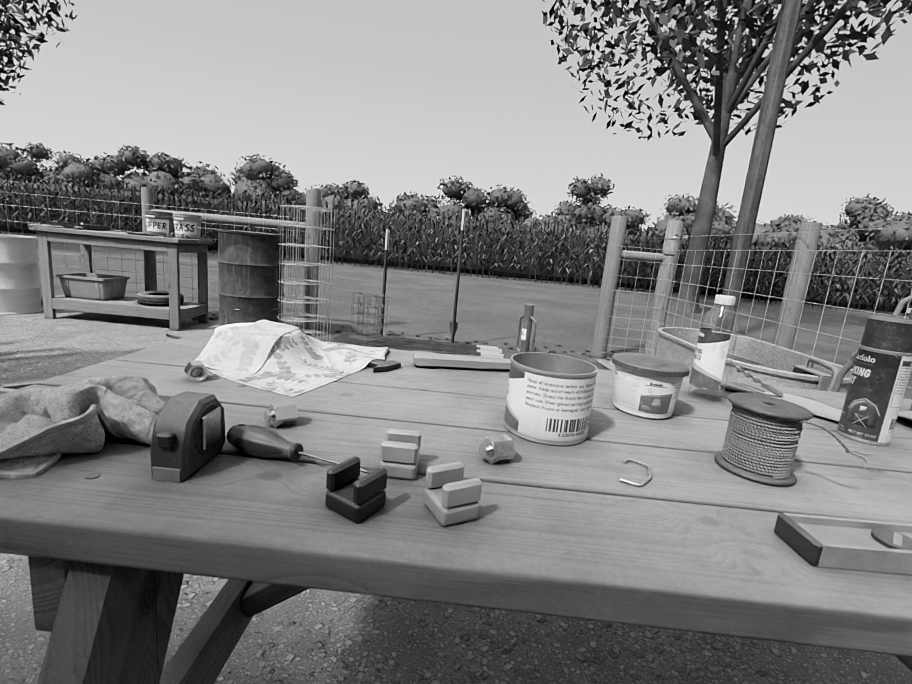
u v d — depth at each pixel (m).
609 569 0.373
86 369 0.744
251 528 0.385
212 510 0.404
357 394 0.739
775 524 0.445
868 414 0.715
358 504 0.401
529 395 0.608
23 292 4.392
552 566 0.371
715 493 0.517
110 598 0.399
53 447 0.452
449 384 0.838
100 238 4.153
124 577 0.414
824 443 0.705
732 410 0.595
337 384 0.781
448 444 0.583
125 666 0.427
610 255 4.539
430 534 0.398
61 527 0.372
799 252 2.711
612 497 0.488
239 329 0.866
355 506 0.400
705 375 0.867
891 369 0.694
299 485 0.457
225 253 4.034
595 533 0.421
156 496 0.418
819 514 0.494
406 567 0.363
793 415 0.532
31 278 4.448
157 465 0.442
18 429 0.463
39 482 0.423
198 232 4.446
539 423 0.606
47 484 0.421
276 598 0.752
